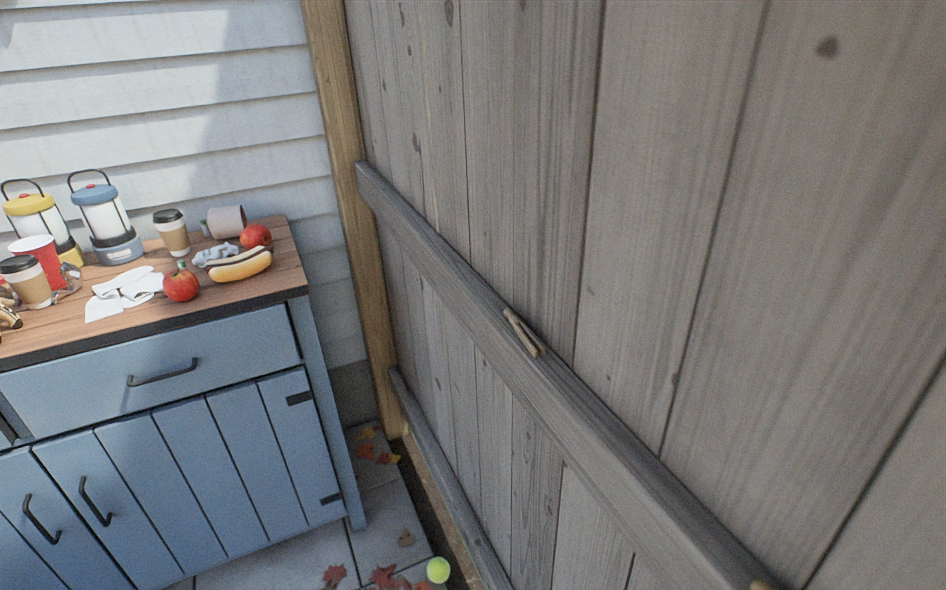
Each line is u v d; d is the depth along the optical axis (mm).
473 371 940
